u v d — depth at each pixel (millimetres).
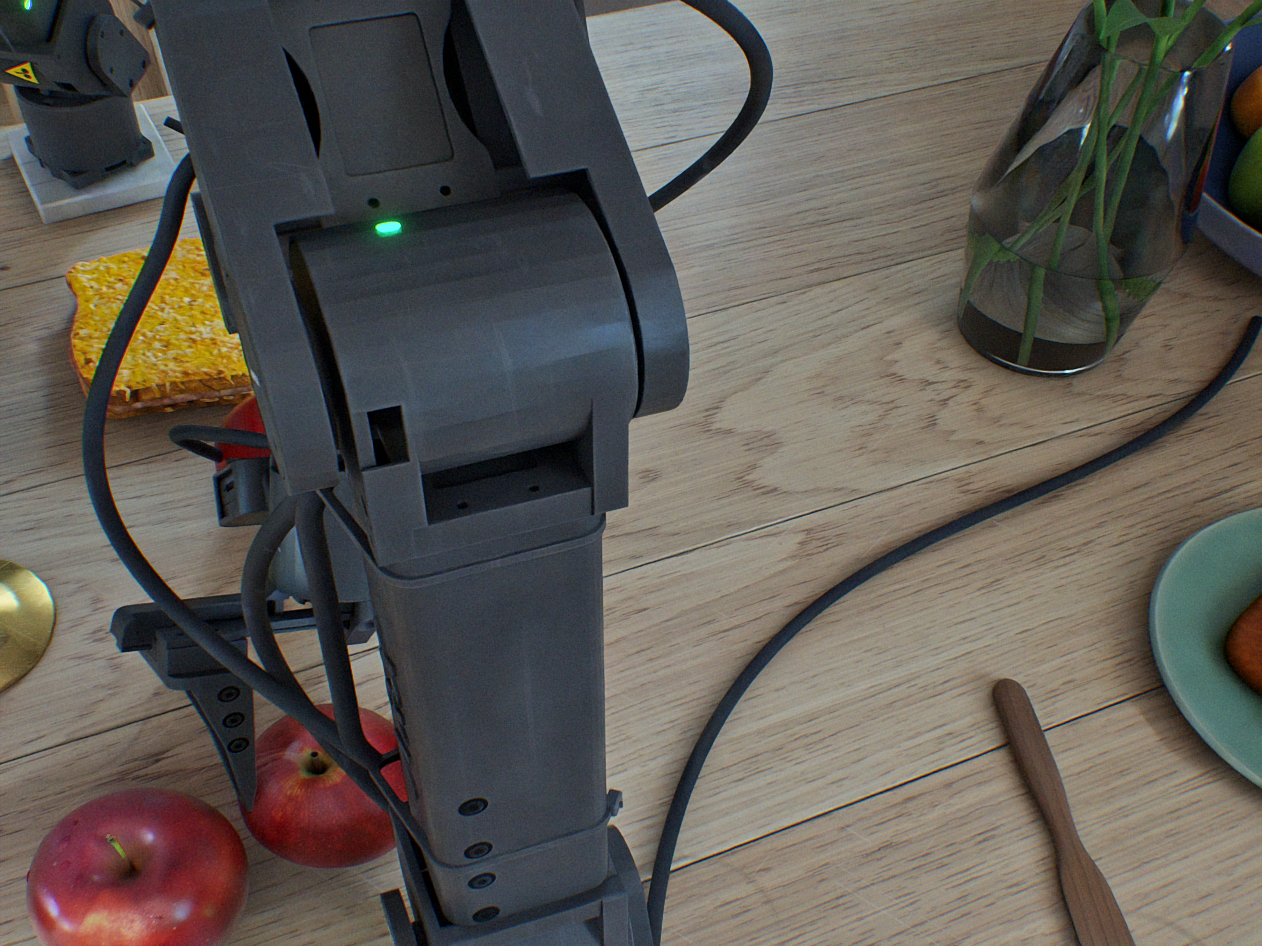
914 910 632
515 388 302
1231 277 917
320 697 685
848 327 868
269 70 307
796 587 742
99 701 677
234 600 569
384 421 328
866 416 822
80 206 888
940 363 853
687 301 876
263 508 625
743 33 418
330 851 593
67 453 774
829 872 641
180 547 737
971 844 653
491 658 368
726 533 762
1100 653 725
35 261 868
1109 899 635
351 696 429
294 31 325
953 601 741
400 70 333
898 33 1076
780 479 788
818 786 669
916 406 829
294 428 292
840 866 643
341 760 504
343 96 330
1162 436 824
